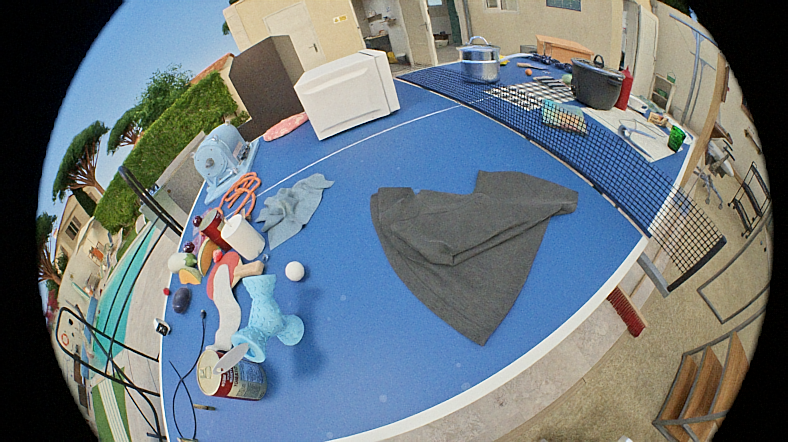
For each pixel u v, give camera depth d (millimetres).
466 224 404
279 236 521
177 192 1287
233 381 238
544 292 317
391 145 655
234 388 236
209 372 224
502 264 362
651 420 367
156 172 4385
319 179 608
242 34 2081
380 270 408
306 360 329
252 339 242
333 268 431
